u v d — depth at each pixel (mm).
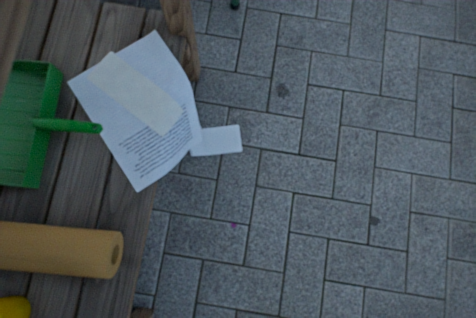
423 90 898
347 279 804
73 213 584
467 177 857
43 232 514
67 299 558
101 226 581
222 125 868
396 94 896
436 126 880
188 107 664
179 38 650
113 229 581
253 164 851
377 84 899
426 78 904
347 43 920
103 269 496
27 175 553
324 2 941
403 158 862
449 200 844
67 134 619
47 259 494
